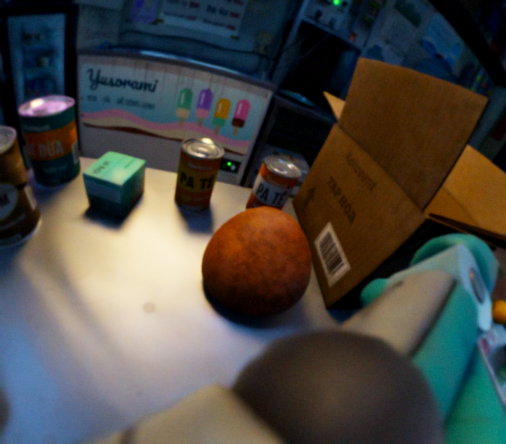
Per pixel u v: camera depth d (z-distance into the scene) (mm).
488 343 258
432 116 129
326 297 248
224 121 1080
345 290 220
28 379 95
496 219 222
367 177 216
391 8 987
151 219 262
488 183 244
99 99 897
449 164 119
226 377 161
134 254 219
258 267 186
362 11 1018
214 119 1067
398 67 156
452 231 158
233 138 1153
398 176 174
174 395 137
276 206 305
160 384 140
